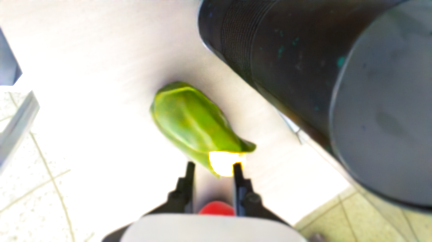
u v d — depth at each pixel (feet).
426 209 0.456
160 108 0.854
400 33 0.592
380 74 0.643
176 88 0.876
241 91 1.107
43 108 0.889
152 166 1.033
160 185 1.054
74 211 3.526
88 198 0.975
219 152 0.885
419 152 0.524
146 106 0.994
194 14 1.002
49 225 3.460
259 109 1.145
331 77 0.396
